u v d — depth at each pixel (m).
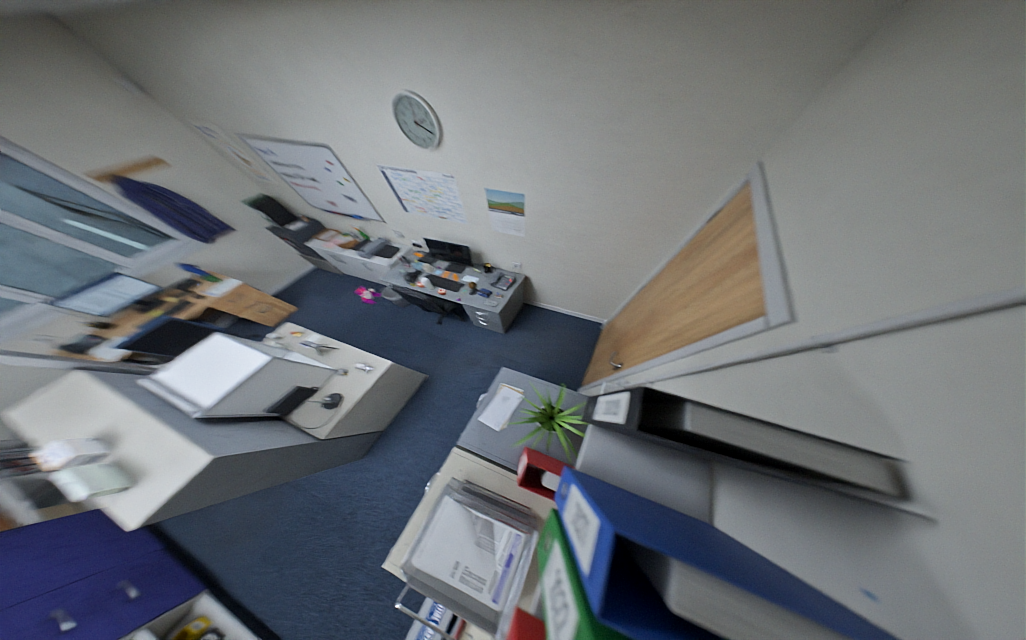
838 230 0.470
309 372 1.543
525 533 0.645
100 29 1.478
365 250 2.499
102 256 2.067
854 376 0.339
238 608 1.496
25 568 1.283
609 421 0.371
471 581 0.655
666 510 0.406
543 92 0.996
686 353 0.762
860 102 0.572
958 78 0.392
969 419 0.237
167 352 2.077
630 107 0.943
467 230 2.048
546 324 2.768
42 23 1.488
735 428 0.288
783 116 0.824
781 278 0.535
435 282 2.287
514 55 0.922
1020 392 0.219
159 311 2.205
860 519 0.273
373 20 0.975
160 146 2.027
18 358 1.090
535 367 2.443
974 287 0.273
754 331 0.537
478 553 0.688
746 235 0.778
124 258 2.156
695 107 0.880
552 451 0.934
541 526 0.800
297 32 1.112
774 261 0.579
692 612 0.203
